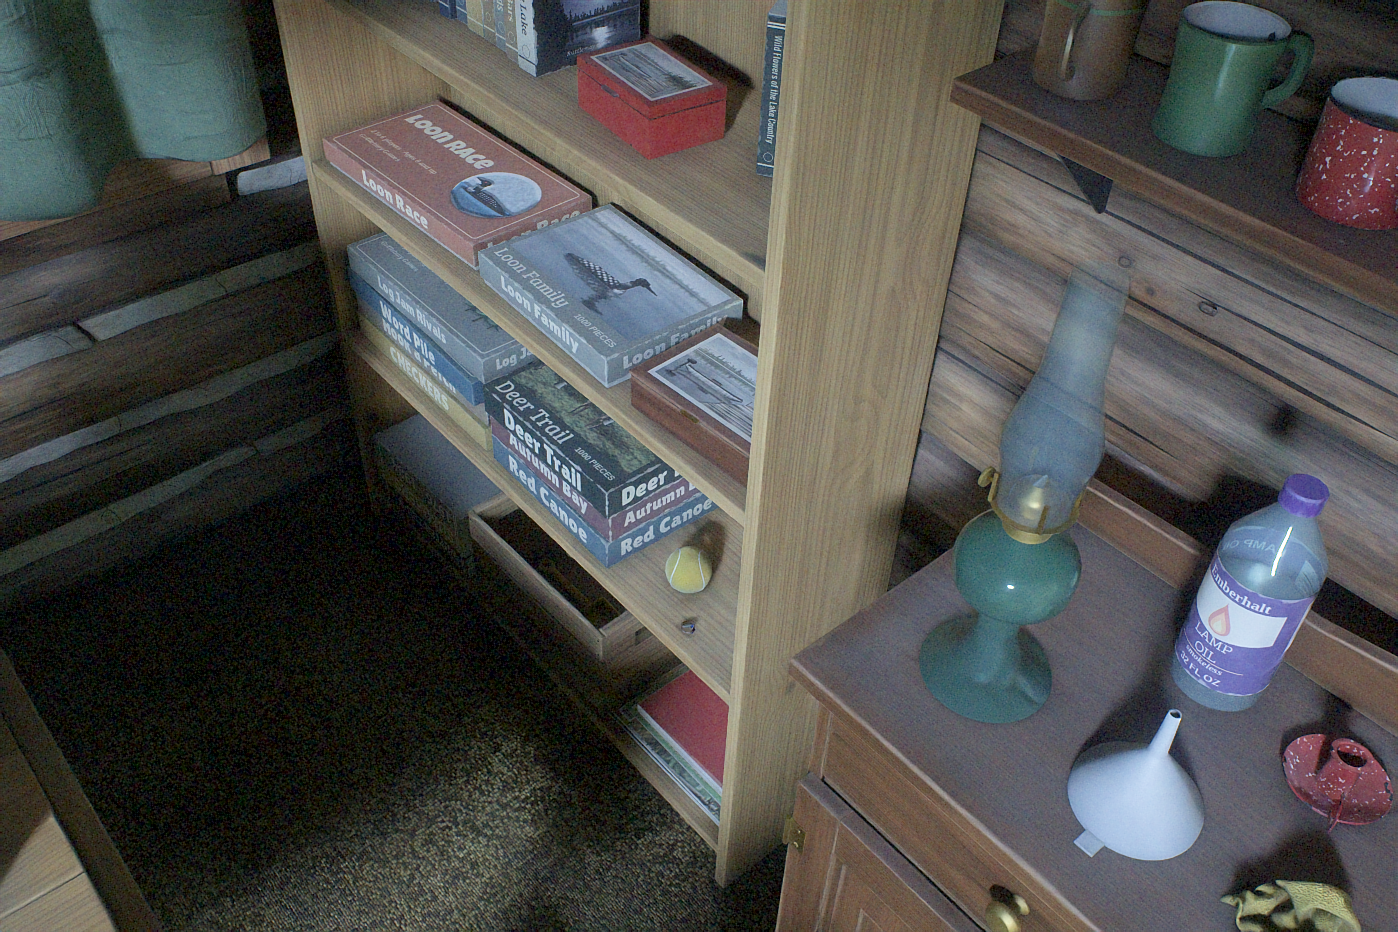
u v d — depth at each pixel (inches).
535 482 73.14
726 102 57.21
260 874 74.66
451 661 87.18
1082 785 40.76
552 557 89.51
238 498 94.80
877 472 59.45
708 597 68.84
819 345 50.19
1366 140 33.71
